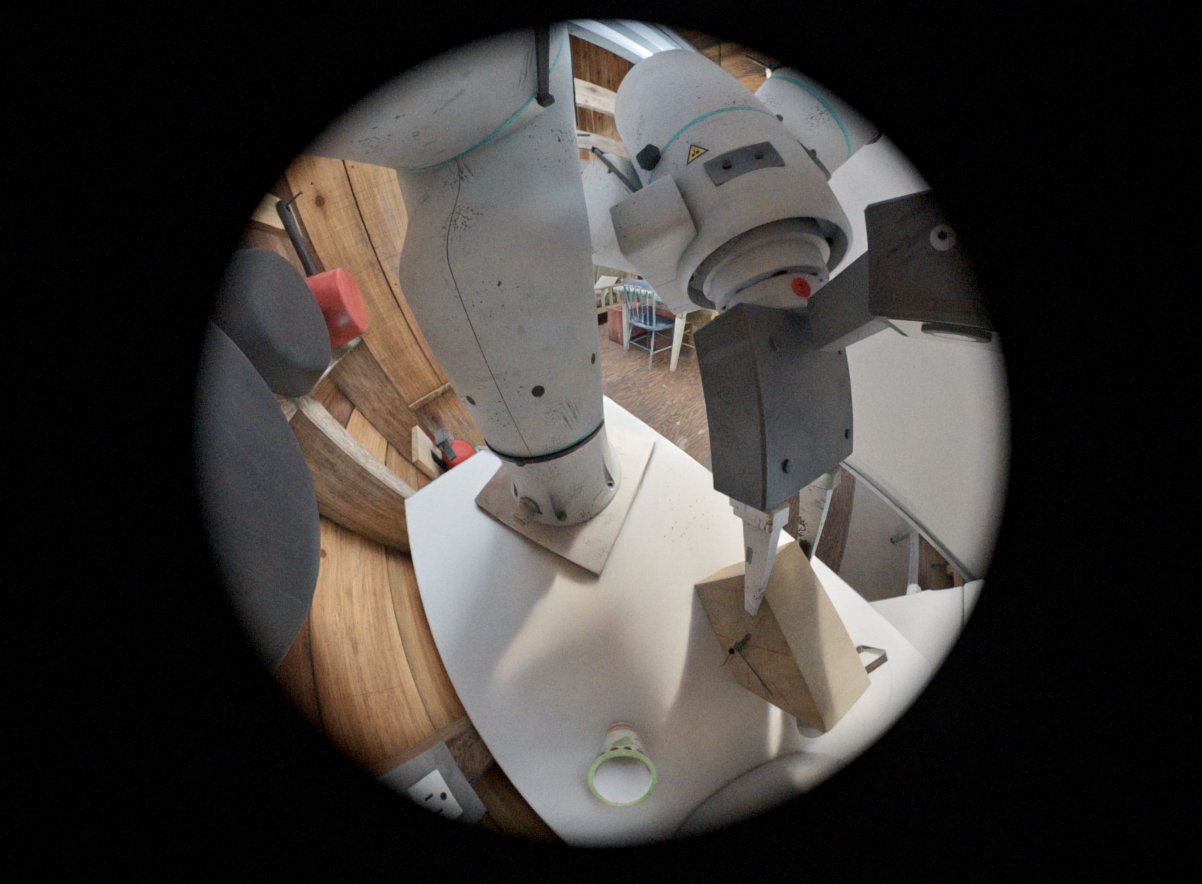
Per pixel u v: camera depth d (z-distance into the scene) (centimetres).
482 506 25.7
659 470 29.2
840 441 7.5
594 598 18.9
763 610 8.7
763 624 8.6
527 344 9.6
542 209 6.4
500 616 17.4
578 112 129.9
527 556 22.2
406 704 10.7
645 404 174.7
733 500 8.3
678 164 5.4
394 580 26.6
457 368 9.9
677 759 6.8
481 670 13.2
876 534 73.5
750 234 5.5
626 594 19.0
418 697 13.0
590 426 17.1
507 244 6.3
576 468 18.8
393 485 27.2
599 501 24.0
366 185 14.5
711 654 13.7
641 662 14.2
